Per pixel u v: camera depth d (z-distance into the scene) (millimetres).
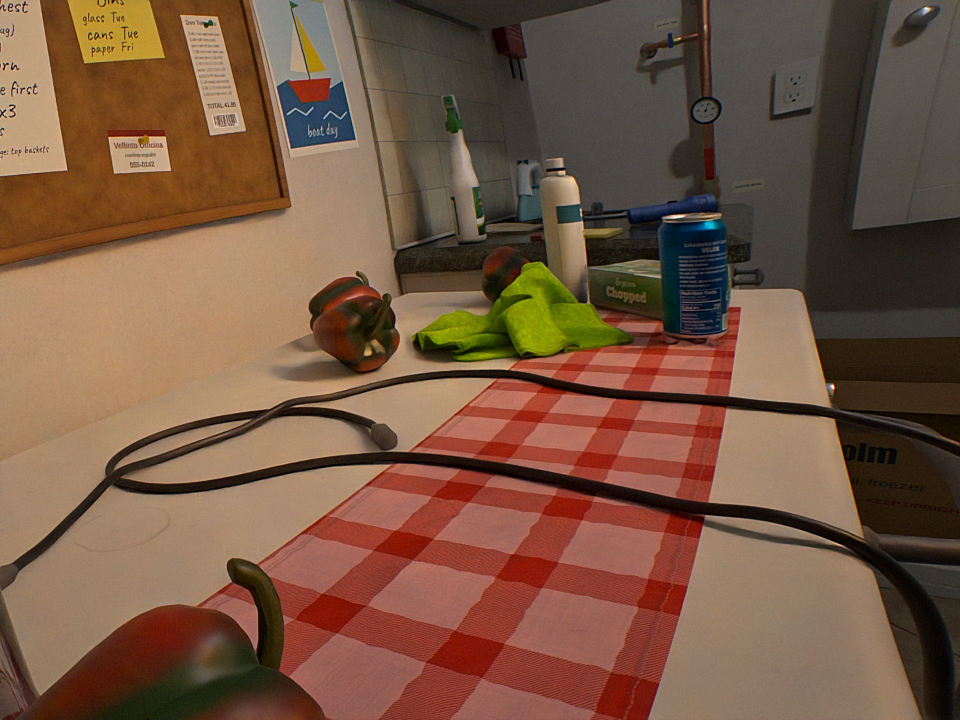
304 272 1008
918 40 1047
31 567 391
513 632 238
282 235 970
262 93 910
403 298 1029
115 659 168
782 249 1366
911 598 212
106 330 775
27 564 387
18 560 383
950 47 1032
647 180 1576
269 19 931
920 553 237
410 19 1213
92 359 765
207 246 871
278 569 333
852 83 1202
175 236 834
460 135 1087
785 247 1360
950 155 1062
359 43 1082
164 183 806
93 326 763
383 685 231
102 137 742
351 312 640
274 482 443
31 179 688
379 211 1146
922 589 210
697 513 267
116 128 754
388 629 264
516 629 239
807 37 1227
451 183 1102
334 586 306
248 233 921
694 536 255
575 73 1627
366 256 1121
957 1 1013
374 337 643
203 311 873
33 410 720
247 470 473
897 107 1082
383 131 1135
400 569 306
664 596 225
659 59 1441
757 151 1346
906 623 1063
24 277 702
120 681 161
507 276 806
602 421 407
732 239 736
